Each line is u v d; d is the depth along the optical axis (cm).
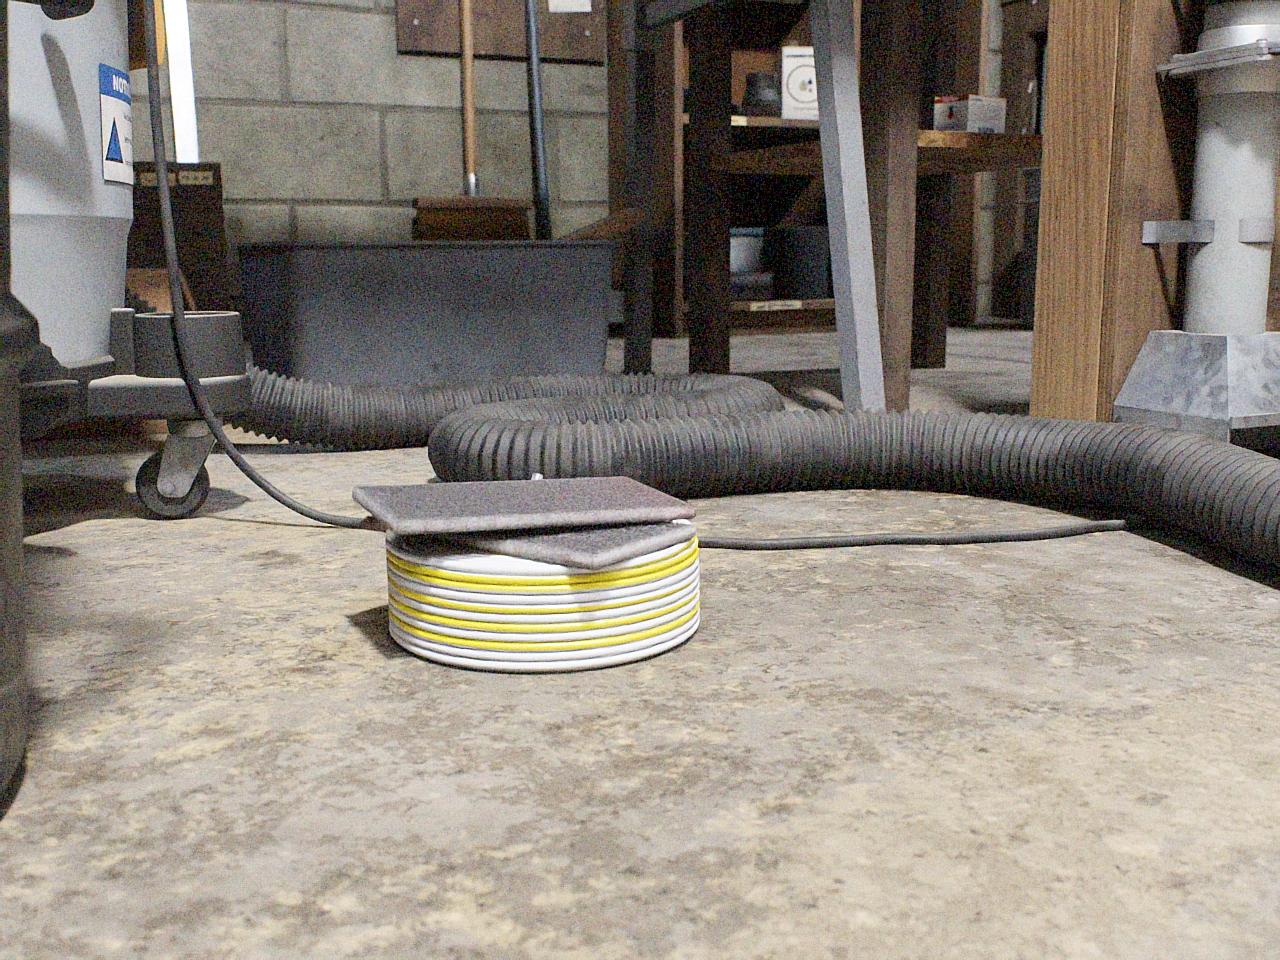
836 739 49.5
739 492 100.3
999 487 96.2
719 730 50.6
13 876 39.1
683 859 39.9
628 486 65.9
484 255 146.4
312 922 36.3
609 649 57.8
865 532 85.8
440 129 285.4
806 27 299.3
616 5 290.4
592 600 57.1
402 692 55.2
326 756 48.2
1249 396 102.5
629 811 43.3
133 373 89.6
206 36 263.3
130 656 60.4
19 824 42.6
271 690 55.6
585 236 155.3
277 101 271.0
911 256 145.1
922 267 201.3
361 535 86.0
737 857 40.0
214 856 40.3
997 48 340.8
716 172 182.4
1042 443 92.7
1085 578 73.4
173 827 42.3
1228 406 101.2
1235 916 36.2
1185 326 109.5
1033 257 291.4
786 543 80.7
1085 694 54.3
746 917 36.4
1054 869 39.0
